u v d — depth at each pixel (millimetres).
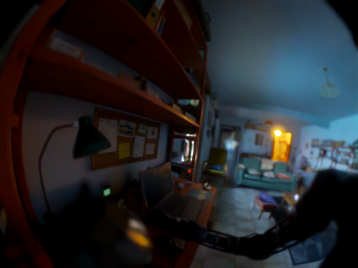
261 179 2763
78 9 102
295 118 2891
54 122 292
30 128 194
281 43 863
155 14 280
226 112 5563
